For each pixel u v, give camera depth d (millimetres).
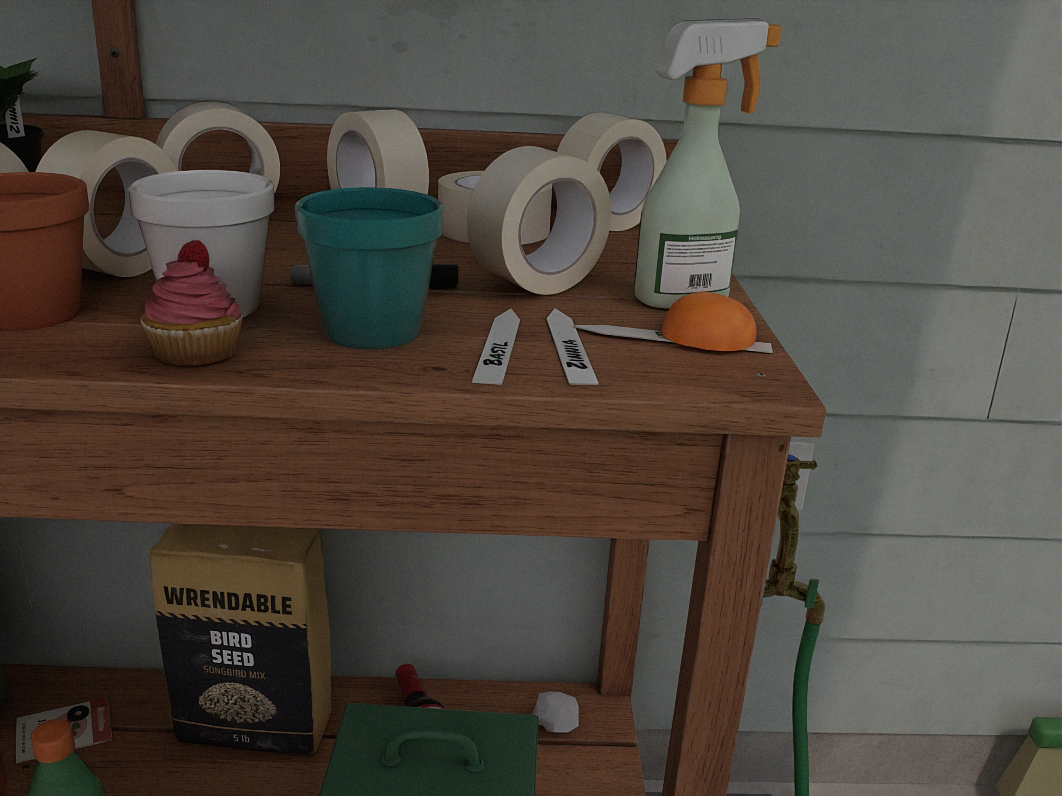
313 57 1061
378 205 731
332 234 643
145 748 1232
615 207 1035
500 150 1082
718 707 772
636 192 1039
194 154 1080
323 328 705
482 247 797
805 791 1284
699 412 632
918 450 1273
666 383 658
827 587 1359
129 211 848
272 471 691
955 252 1160
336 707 1318
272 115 1090
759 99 1084
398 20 1048
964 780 1519
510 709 1330
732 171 1120
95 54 1056
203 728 1225
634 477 696
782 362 703
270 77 1069
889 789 1508
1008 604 1375
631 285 854
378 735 1063
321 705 1235
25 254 666
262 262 739
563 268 820
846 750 1488
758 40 739
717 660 752
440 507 705
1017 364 1222
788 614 1375
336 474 692
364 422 676
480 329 738
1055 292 1187
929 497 1300
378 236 642
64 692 1316
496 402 628
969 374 1227
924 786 1516
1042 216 1144
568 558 1335
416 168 939
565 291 830
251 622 1149
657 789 1491
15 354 653
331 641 1390
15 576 1336
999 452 1276
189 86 1071
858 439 1266
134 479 692
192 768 1206
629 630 1319
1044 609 1379
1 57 1056
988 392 1236
